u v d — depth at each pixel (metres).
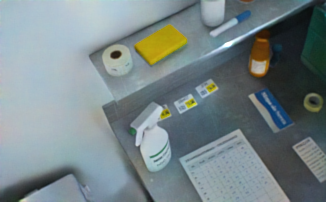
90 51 0.920
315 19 1.026
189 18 0.947
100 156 1.286
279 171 0.997
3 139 0.982
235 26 0.911
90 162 1.281
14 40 0.784
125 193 1.596
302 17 1.276
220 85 1.186
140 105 1.164
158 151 0.960
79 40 0.877
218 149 1.057
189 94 1.164
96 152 1.256
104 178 1.410
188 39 0.906
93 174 1.349
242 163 1.023
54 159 1.164
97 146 1.233
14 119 0.951
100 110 1.106
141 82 0.849
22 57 0.827
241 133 1.076
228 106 1.138
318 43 1.066
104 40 0.918
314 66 1.135
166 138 0.972
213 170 1.023
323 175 0.970
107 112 1.105
